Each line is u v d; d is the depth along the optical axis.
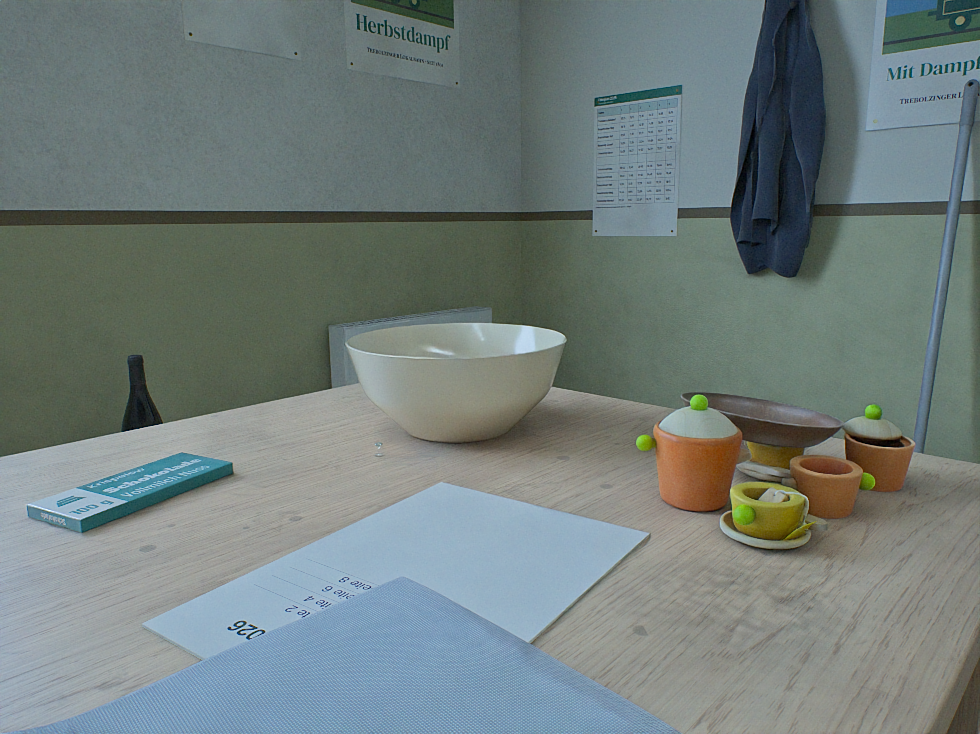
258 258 1.792
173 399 1.679
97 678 0.396
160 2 1.551
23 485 0.696
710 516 0.603
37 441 1.481
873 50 1.690
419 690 0.369
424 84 2.110
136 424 1.400
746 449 0.621
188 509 0.632
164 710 0.361
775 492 0.560
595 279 2.324
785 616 0.450
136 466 0.748
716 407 0.748
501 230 2.431
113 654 0.419
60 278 1.475
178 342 1.671
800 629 0.435
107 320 1.552
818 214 1.832
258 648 0.409
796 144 1.751
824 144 1.798
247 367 1.807
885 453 0.638
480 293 2.393
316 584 0.493
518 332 0.952
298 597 0.476
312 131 1.859
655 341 2.209
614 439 0.820
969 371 1.660
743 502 0.544
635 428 0.862
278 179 1.806
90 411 1.549
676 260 2.120
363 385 0.811
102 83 1.488
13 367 1.434
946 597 0.470
